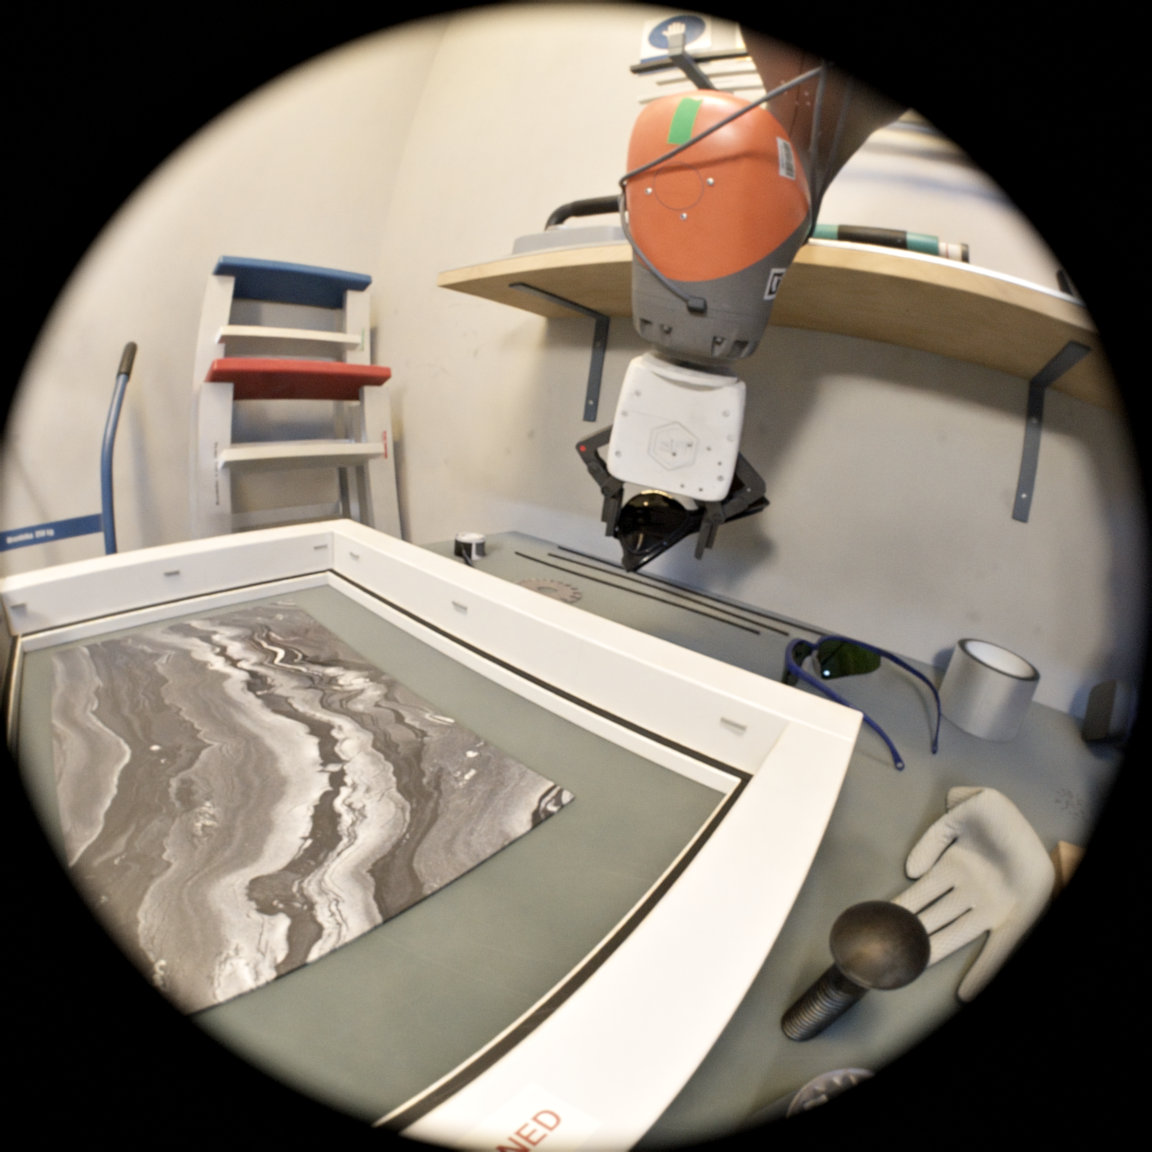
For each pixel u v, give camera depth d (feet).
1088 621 1.300
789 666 1.309
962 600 1.697
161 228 2.074
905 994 0.453
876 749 1.159
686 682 1.057
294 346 3.049
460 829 0.799
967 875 0.649
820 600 2.108
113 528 2.052
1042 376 1.168
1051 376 1.116
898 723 1.295
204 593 1.428
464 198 2.954
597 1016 0.342
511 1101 0.243
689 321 1.000
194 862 0.558
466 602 1.425
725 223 0.812
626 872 0.758
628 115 2.094
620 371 2.518
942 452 1.659
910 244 1.184
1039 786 0.920
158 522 2.910
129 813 0.585
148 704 0.885
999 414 1.458
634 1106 0.244
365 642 1.433
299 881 0.604
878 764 1.091
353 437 3.389
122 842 0.521
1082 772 0.940
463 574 1.524
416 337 3.449
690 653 1.179
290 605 1.567
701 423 1.205
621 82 2.039
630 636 1.236
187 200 2.119
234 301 2.829
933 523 1.738
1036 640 1.481
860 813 0.911
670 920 0.467
